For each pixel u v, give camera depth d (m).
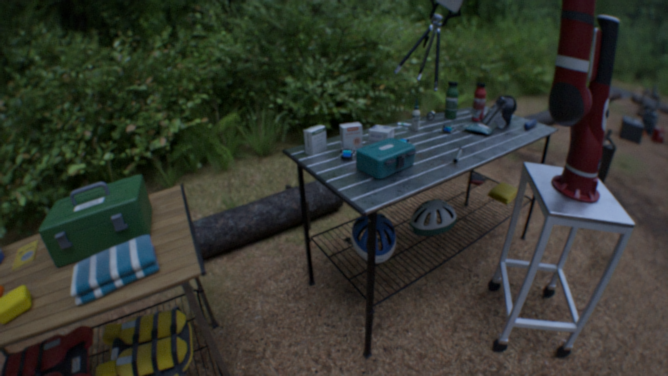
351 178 1.037
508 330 1.110
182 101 2.395
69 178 2.168
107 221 0.719
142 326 0.968
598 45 0.685
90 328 0.959
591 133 0.831
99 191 0.796
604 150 1.997
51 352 0.792
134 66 2.216
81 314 0.542
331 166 1.130
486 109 1.860
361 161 1.061
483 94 1.572
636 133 3.529
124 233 0.755
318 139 1.226
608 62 0.713
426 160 1.155
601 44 0.709
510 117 1.498
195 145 2.600
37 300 0.557
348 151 1.188
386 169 1.020
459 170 1.062
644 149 3.362
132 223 0.759
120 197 0.746
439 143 1.306
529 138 1.367
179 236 0.814
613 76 11.916
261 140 2.511
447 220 1.438
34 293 0.576
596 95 0.779
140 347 0.891
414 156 1.098
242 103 3.196
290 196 2.035
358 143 1.263
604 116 0.789
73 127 1.867
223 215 1.845
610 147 1.996
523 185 1.209
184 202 0.984
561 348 1.070
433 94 3.561
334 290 1.606
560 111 0.760
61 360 0.803
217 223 1.796
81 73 1.829
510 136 1.389
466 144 1.291
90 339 0.916
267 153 2.697
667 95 8.989
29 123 1.684
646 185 2.390
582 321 0.969
